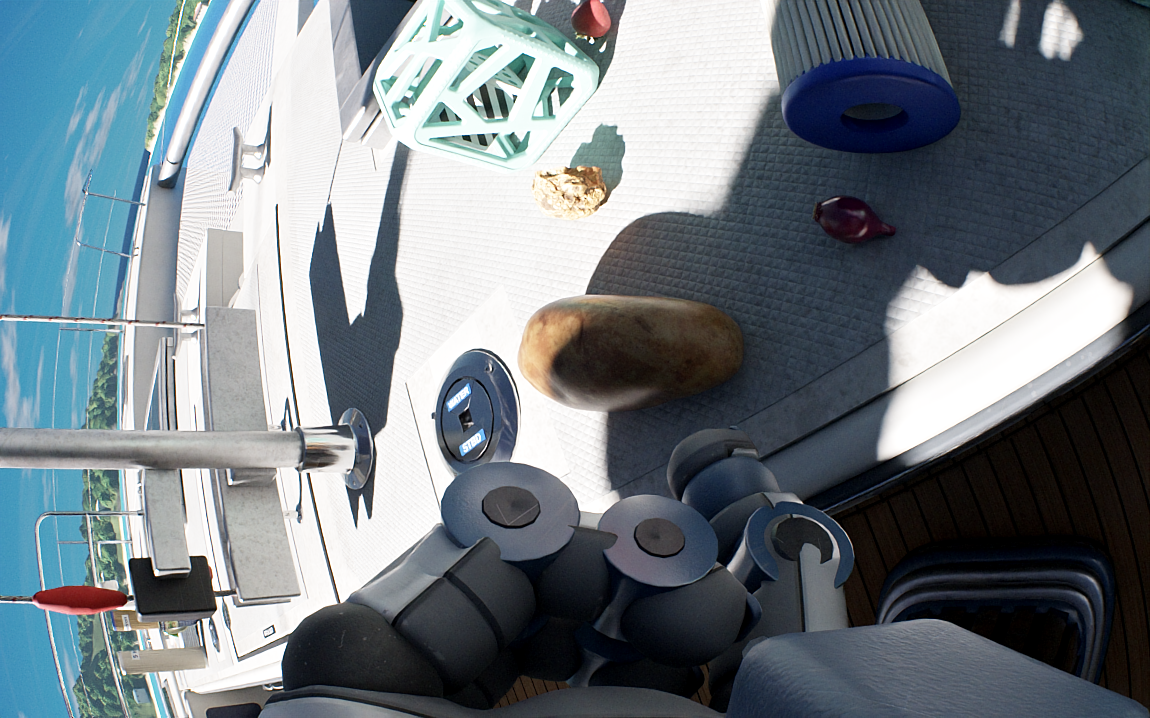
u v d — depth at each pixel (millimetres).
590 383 253
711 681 108
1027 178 159
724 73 257
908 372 202
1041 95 147
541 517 102
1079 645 548
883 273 208
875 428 212
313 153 662
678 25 275
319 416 589
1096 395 742
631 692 82
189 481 1223
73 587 344
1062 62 135
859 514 1097
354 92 479
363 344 514
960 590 749
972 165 176
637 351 235
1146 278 127
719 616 94
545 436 345
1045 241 158
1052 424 811
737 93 252
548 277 345
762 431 248
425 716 71
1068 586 615
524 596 95
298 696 70
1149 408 652
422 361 440
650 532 103
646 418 292
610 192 311
